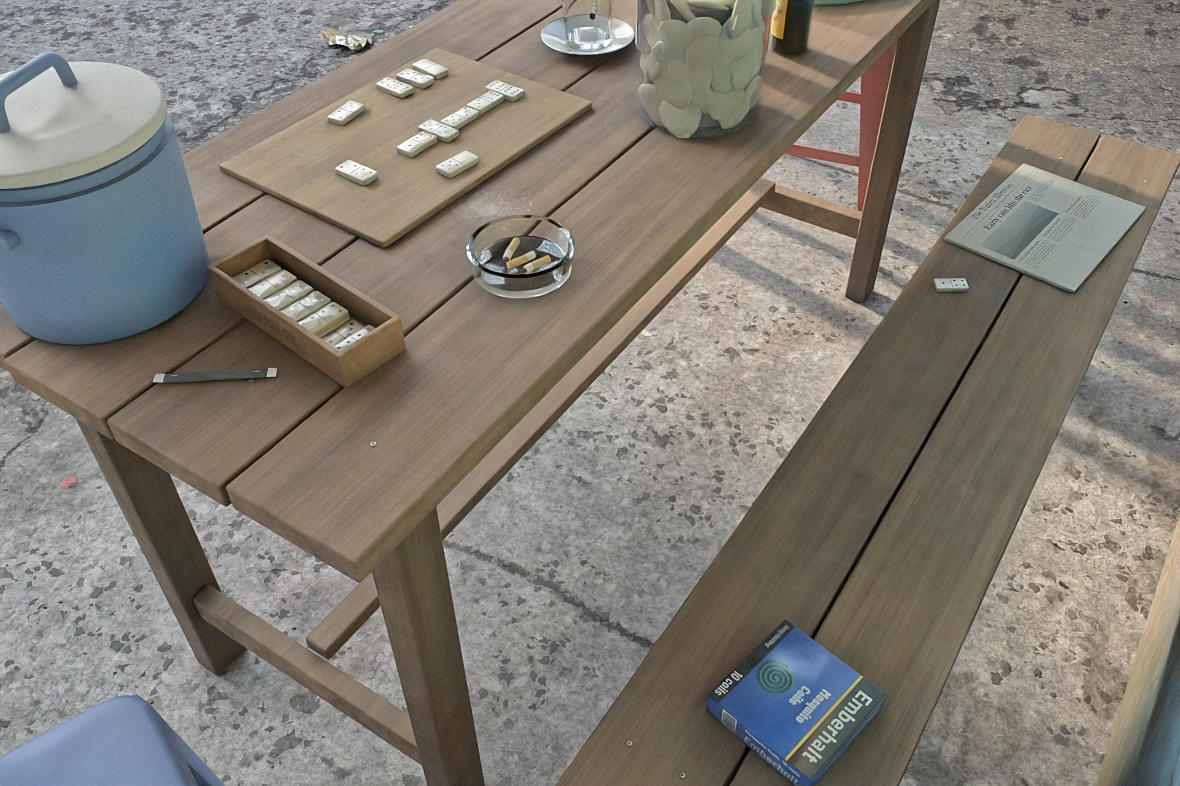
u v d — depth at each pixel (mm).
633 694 1048
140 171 910
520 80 1354
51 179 858
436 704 1121
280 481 860
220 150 1247
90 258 919
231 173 1200
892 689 1050
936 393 1365
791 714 995
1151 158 1789
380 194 1158
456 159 1196
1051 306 1496
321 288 1022
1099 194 1696
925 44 1819
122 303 964
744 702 1004
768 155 1241
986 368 1400
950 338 1446
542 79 1375
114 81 952
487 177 1195
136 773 981
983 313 1485
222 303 1033
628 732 1018
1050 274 1540
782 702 1004
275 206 1159
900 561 1166
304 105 1327
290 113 1312
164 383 948
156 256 963
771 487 1248
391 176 1185
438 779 1251
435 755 1203
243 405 926
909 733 1015
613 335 1800
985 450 1290
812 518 1213
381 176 1185
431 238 1112
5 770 983
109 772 982
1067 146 1820
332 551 809
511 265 1051
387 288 1049
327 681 1340
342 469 869
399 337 964
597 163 1221
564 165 1218
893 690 1049
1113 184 1730
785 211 2188
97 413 920
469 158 1198
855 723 988
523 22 1504
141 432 902
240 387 943
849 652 1081
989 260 1578
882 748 1004
